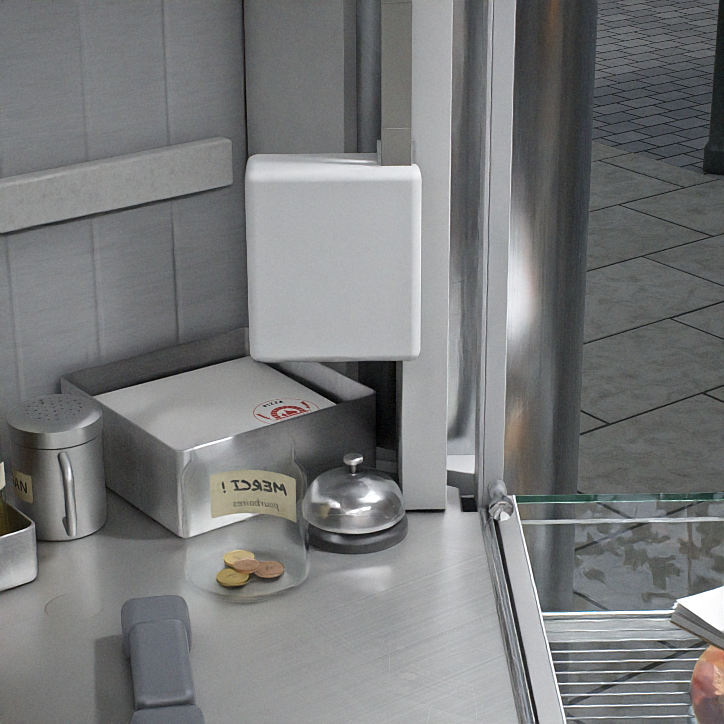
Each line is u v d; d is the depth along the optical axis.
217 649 1.266
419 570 1.369
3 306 1.487
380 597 1.332
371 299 1.364
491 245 1.378
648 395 4.445
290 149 1.532
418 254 1.355
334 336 1.375
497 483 1.444
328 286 1.360
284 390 1.550
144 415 1.503
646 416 4.330
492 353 1.411
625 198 5.934
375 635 1.282
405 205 1.338
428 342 1.401
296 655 1.258
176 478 1.397
